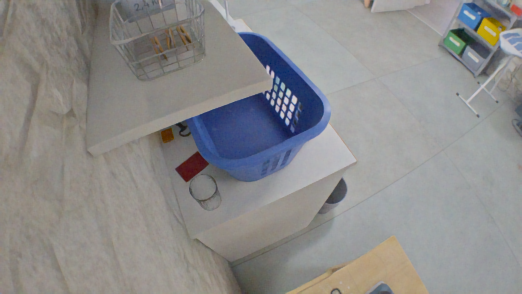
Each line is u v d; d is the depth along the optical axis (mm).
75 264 160
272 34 2728
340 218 1563
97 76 332
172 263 416
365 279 666
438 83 2284
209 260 816
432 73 2375
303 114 709
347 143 1881
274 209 805
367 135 1919
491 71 2359
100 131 271
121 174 355
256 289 1341
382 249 713
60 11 268
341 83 2252
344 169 789
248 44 809
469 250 1352
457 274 1275
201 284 546
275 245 1485
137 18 418
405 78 2310
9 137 131
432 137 1897
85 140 268
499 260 1269
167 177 722
